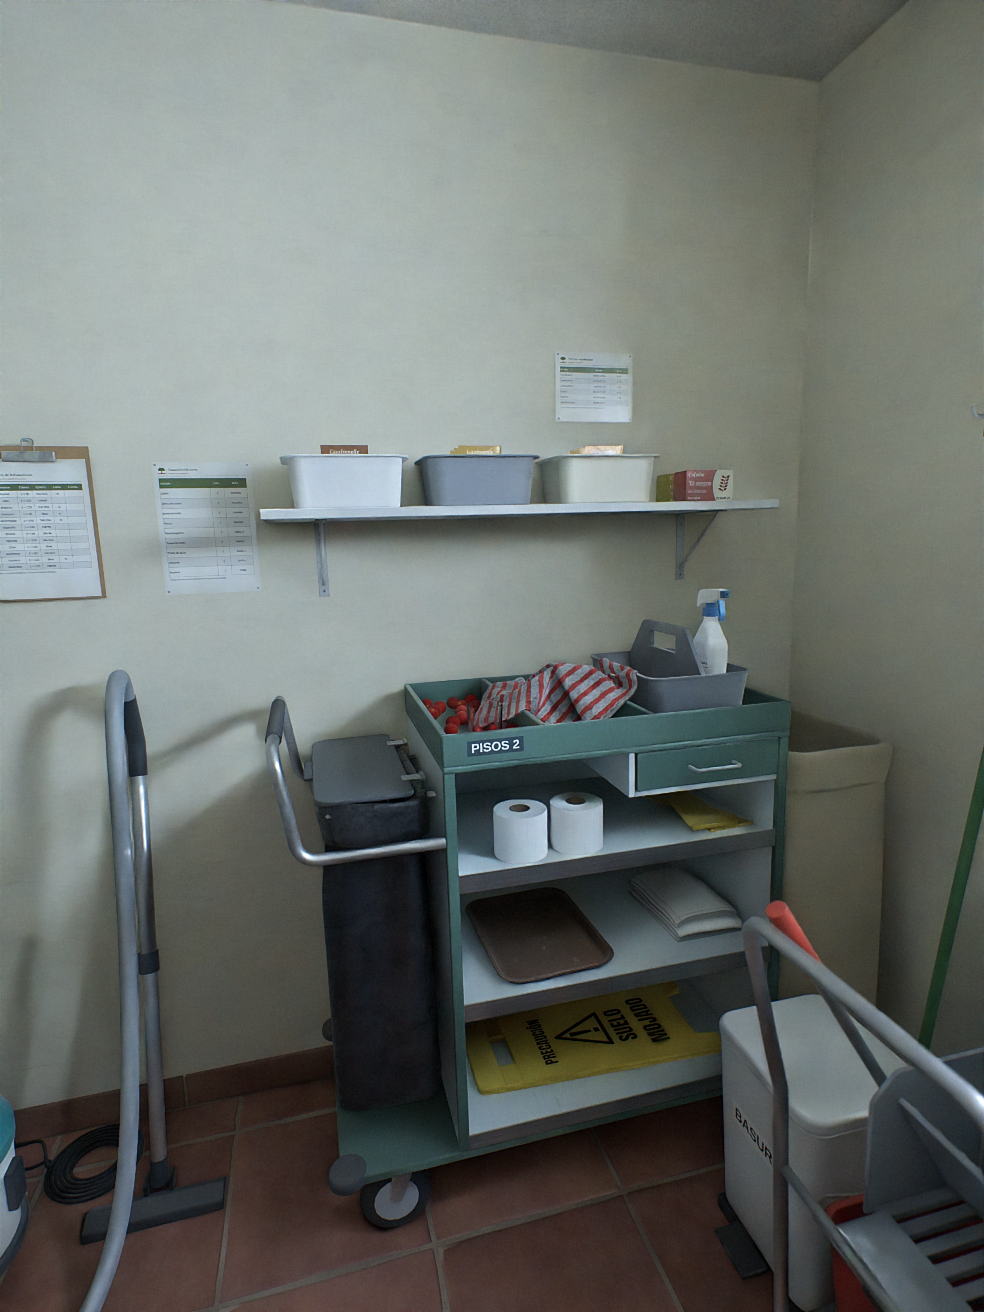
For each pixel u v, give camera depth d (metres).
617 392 1.852
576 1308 1.358
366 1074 1.422
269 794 1.793
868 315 1.750
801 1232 1.283
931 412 1.598
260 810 1.794
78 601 1.613
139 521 1.618
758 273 1.899
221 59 1.518
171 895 1.772
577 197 1.749
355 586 1.764
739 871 1.697
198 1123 1.813
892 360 1.690
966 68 1.468
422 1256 1.463
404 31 1.596
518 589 1.872
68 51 1.450
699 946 1.632
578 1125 1.540
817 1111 1.242
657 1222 1.519
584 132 1.728
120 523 1.609
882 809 1.662
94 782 1.684
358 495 1.528
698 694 1.533
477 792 1.870
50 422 1.544
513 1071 1.645
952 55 1.496
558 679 1.564
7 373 1.510
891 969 1.834
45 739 1.642
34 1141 1.750
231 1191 1.625
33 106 1.450
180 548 1.647
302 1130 1.780
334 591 1.753
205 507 1.647
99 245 1.515
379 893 1.394
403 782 1.412
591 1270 1.426
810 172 1.891
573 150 1.729
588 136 1.732
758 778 1.519
